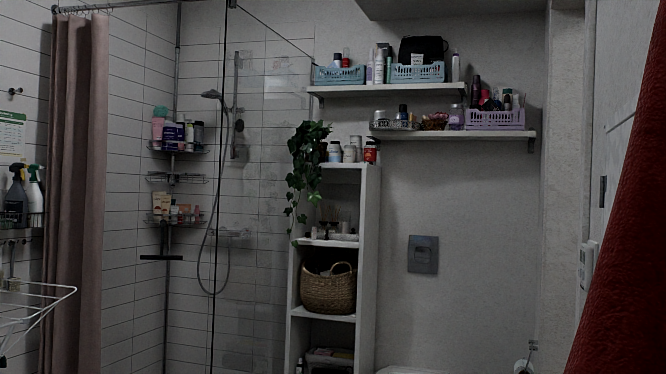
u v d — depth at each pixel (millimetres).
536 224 2614
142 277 3036
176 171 3259
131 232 2936
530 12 2648
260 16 3110
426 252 2760
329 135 2959
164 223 2979
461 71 2745
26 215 2166
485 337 2675
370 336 2730
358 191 2899
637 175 186
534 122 2629
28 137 2292
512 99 2607
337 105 2949
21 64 2248
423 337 2770
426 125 2751
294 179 2605
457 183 2737
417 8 2677
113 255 2808
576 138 1988
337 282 2553
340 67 2885
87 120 2368
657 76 190
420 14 2764
